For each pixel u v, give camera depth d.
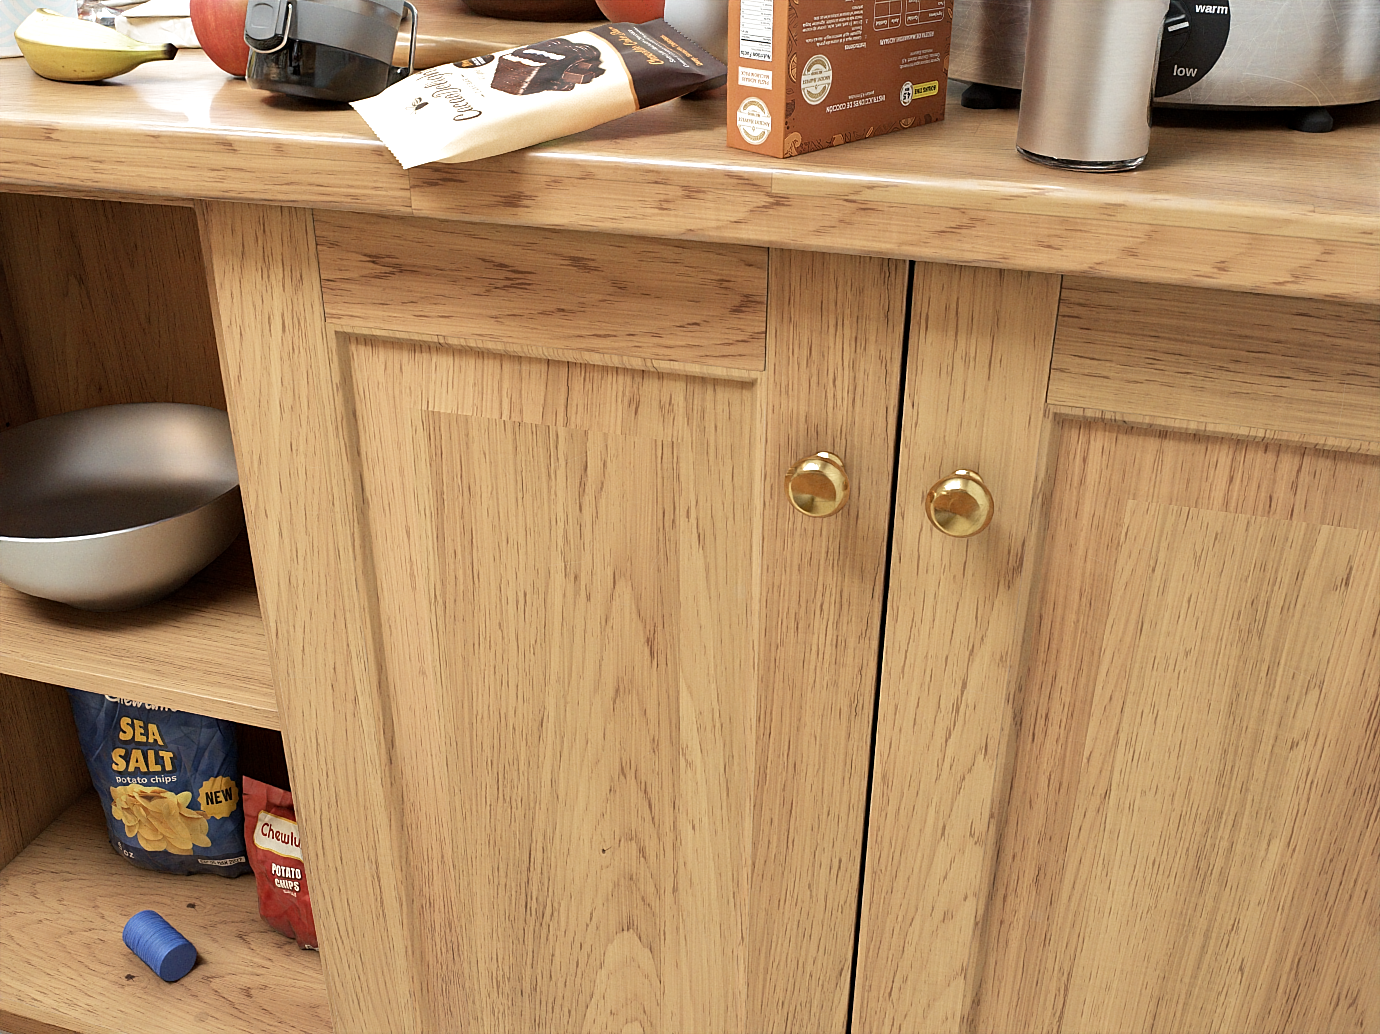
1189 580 0.695
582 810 0.888
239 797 1.339
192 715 1.279
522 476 0.785
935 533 0.724
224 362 0.833
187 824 1.321
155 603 1.102
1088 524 0.702
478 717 0.878
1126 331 0.647
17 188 0.820
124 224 1.211
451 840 0.936
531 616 0.828
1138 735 0.744
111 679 1.009
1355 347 0.619
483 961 0.983
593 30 0.706
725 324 0.705
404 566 0.844
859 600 0.755
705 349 0.715
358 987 1.036
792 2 0.613
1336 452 0.651
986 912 0.833
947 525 0.684
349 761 0.928
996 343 0.668
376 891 0.980
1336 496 0.657
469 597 0.836
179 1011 1.219
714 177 0.640
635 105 0.678
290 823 1.232
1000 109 0.752
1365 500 0.654
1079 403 0.669
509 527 0.803
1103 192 0.596
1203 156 0.656
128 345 1.271
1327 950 0.771
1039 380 0.670
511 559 0.813
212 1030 1.200
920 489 0.715
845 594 0.756
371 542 0.847
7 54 0.909
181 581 1.084
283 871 1.245
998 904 0.833
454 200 0.684
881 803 0.814
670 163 0.645
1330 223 0.571
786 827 0.843
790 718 0.805
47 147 0.741
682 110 0.744
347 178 0.696
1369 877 0.742
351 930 1.008
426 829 0.944
